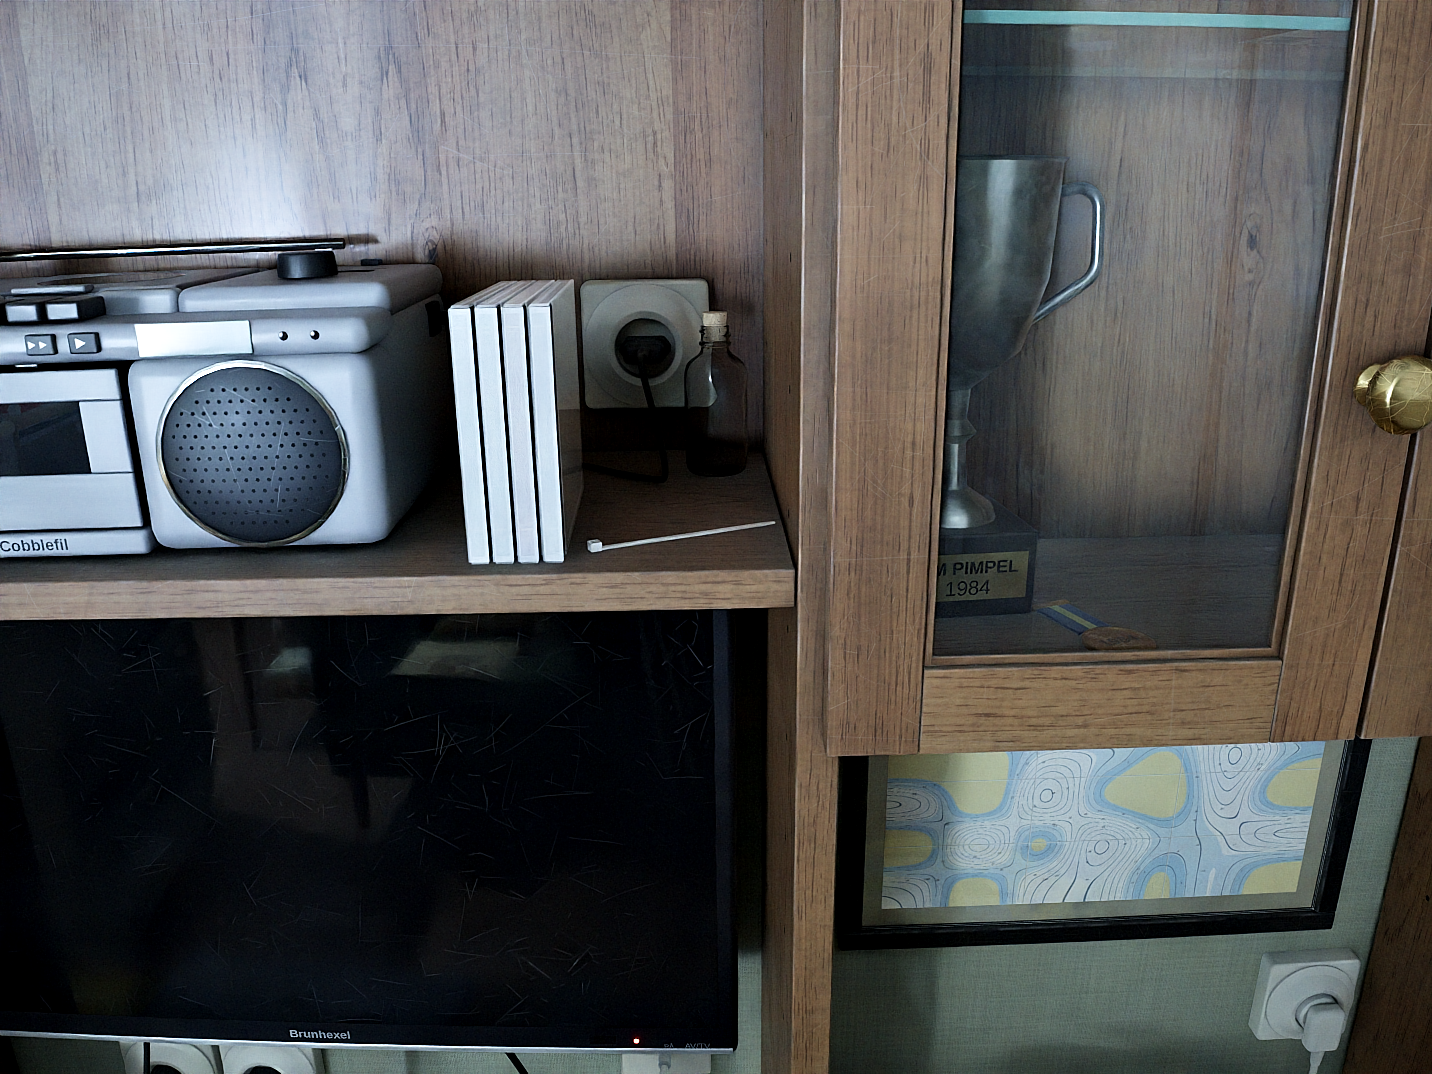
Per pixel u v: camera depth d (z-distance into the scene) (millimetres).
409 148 698
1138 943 930
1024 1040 959
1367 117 438
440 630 693
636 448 762
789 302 533
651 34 680
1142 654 515
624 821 734
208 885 757
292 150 696
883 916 907
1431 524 493
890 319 461
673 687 703
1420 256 456
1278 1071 979
